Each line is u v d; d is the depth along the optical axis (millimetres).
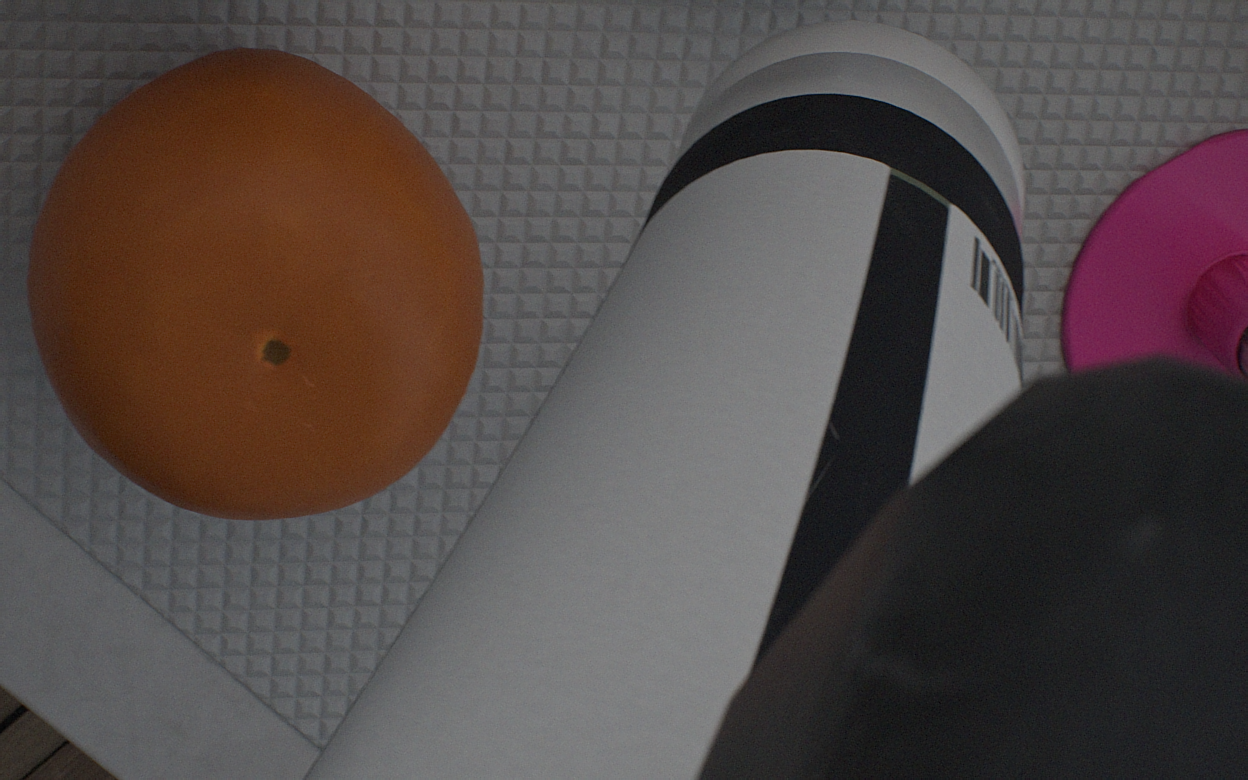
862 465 197
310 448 342
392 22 375
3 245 377
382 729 165
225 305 331
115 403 337
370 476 349
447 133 385
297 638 418
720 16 387
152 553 405
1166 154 416
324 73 346
